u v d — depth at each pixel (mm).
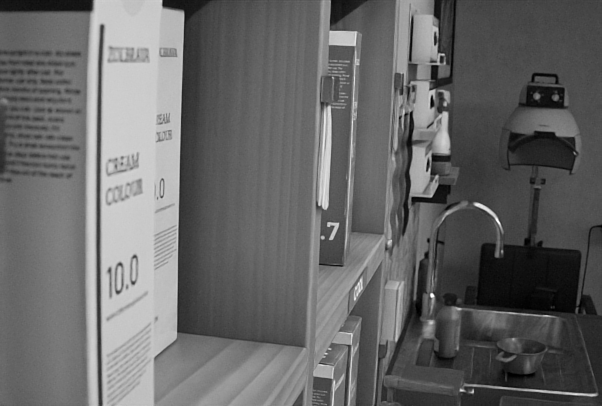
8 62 211
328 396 585
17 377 223
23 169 214
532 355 2070
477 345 2322
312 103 399
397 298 1865
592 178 4505
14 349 222
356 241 665
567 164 4020
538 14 4448
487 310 2649
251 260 416
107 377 227
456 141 4635
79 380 219
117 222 227
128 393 242
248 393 354
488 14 4504
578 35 4418
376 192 694
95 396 221
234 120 408
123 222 231
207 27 405
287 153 405
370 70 681
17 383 223
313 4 393
